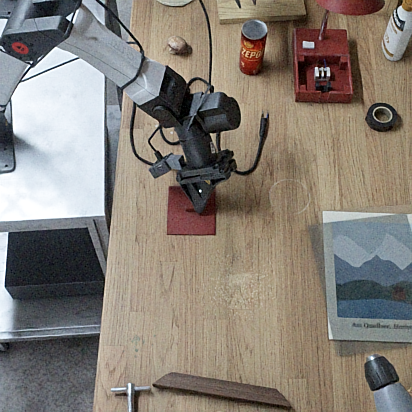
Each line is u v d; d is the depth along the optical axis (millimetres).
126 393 1124
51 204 1288
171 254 1260
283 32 1517
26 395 1996
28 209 1282
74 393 2000
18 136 1359
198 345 1179
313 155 1366
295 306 1215
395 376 956
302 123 1402
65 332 1943
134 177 1336
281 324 1199
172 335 1187
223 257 1258
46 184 1308
